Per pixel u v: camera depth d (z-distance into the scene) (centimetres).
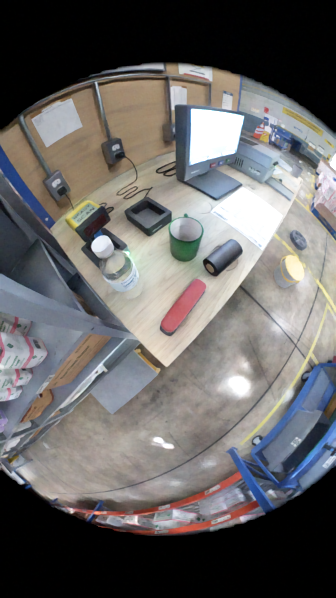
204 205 49.0
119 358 113.4
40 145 18.0
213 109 17.2
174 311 34.0
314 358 111.1
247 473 49.1
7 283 12.8
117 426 107.3
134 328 39.3
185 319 39.3
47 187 33.3
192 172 41.4
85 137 28.7
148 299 41.0
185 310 34.1
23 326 34.3
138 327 39.3
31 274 43.3
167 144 56.6
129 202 50.9
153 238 45.7
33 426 52.9
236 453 83.7
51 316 22.6
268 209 48.8
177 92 20.7
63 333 37.5
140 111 28.7
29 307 17.0
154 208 45.9
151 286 41.9
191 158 35.0
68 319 27.6
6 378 21.6
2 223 27.9
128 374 99.9
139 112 29.1
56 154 26.9
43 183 33.0
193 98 26.8
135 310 40.4
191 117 19.2
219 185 50.4
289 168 60.1
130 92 15.0
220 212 47.9
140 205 45.4
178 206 49.1
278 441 65.7
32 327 38.2
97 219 25.7
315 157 272.8
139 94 17.8
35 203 36.6
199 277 42.0
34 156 20.2
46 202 40.7
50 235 50.7
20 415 28.7
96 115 21.1
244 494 31.8
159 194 51.3
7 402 29.6
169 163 57.8
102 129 29.6
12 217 30.9
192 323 39.0
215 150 36.2
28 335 37.5
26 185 27.3
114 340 74.0
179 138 27.4
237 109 39.1
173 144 58.6
